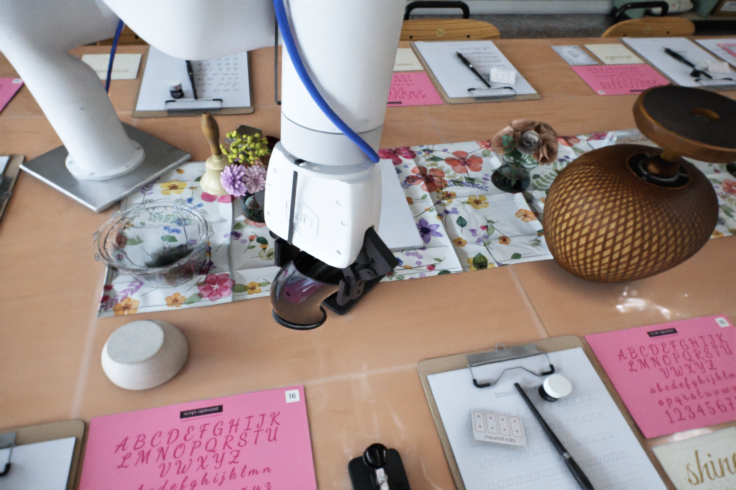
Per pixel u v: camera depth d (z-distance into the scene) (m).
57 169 0.783
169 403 0.544
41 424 0.513
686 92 0.556
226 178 0.665
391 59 0.289
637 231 0.569
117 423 0.522
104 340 0.591
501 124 1.013
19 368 0.557
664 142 0.503
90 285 0.645
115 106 0.941
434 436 0.543
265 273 0.683
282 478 0.498
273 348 0.603
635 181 0.577
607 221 0.582
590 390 0.594
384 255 0.381
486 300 0.685
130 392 0.549
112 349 0.533
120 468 0.492
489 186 0.863
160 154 0.832
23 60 0.598
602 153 0.627
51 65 0.613
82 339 0.589
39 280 0.644
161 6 0.246
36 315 0.607
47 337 0.587
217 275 0.673
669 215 0.558
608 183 0.586
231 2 0.256
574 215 0.612
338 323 0.637
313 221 0.374
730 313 0.706
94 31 0.628
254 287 0.664
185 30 0.254
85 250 0.686
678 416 0.583
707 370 0.633
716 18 3.380
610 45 1.342
